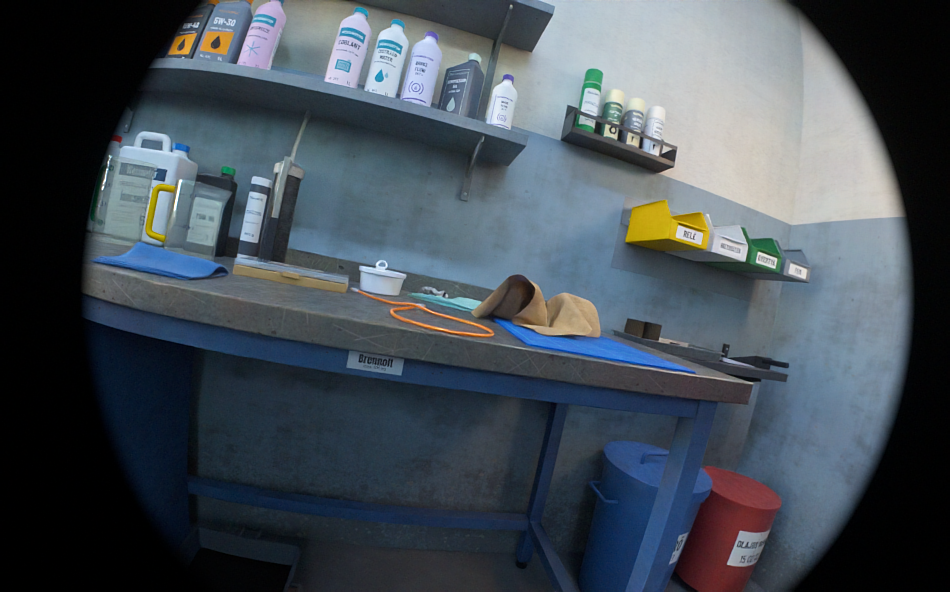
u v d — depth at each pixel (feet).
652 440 4.534
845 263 3.945
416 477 3.910
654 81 4.160
